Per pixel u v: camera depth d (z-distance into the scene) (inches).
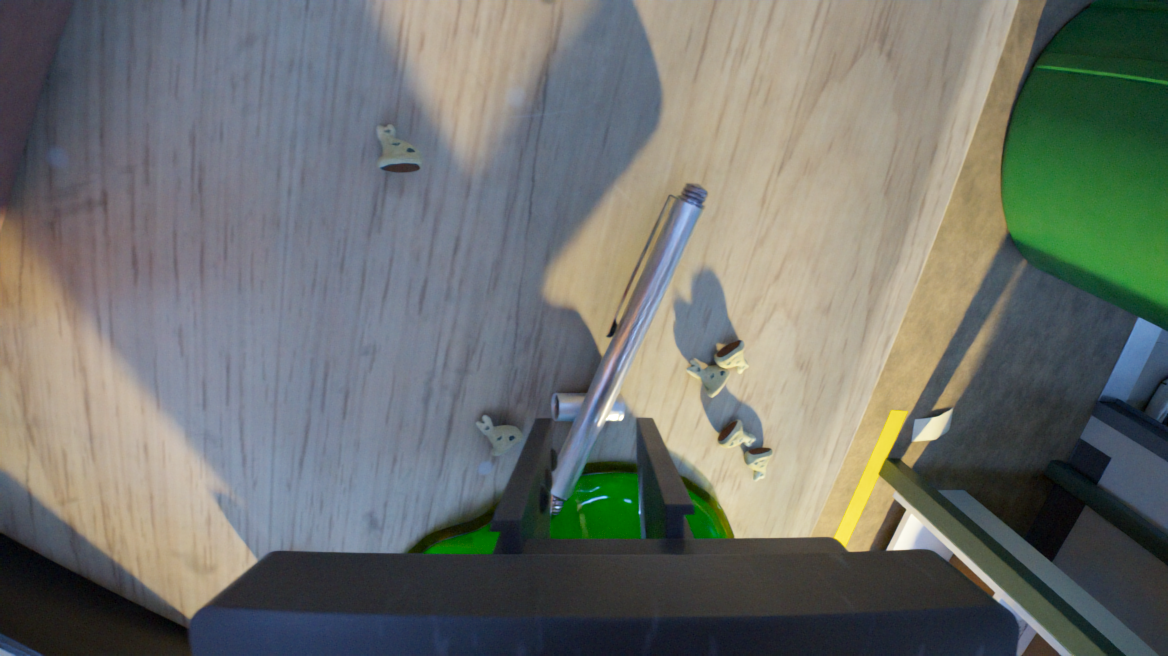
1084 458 64.61
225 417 7.39
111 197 6.17
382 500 8.39
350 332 7.38
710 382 8.67
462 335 7.75
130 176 6.14
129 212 6.27
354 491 8.23
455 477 8.53
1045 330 56.94
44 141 5.79
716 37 7.10
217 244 6.63
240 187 6.47
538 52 6.70
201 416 7.31
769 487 10.12
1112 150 38.55
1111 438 62.18
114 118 5.90
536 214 7.39
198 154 6.24
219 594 3.16
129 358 6.83
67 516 7.34
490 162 7.02
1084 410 63.72
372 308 7.33
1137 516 56.85
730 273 8.37
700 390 9.00
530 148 7.07
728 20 7.06
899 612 2.85
